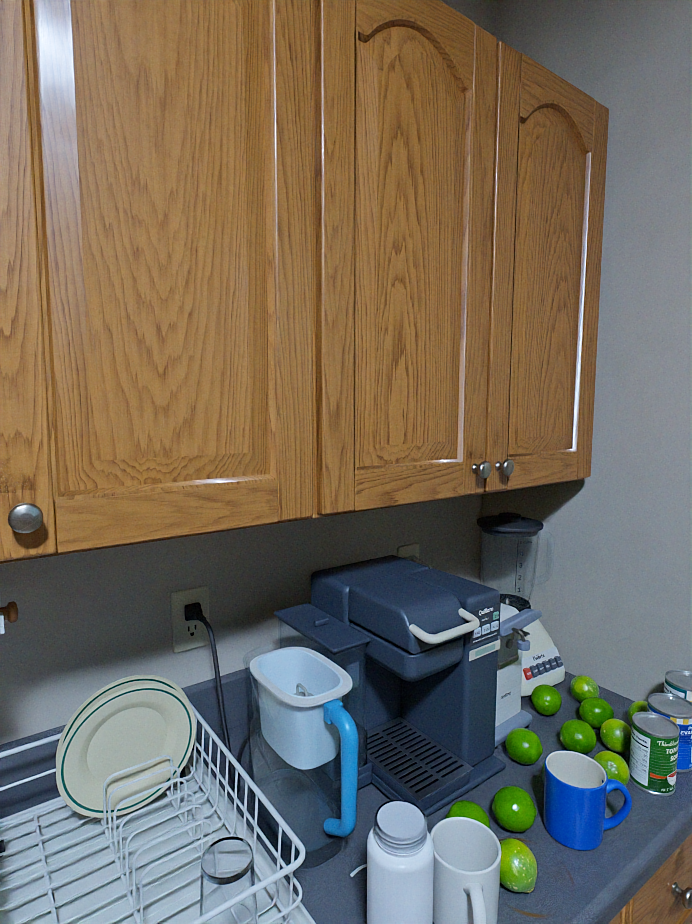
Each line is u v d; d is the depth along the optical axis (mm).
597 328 1108
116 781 761
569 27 1160
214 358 629
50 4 508
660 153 1030
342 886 685
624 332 1106
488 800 834
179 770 803
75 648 866
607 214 1119
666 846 757
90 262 543
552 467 1056
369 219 747
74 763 715
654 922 790
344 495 758
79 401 551
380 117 739
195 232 603
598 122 1045
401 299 790
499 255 908
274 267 664
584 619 1218
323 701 675
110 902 654
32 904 651
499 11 1299
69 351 543
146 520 598
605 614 1177
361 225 744
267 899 658
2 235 497
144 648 932
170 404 603
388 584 889
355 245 732
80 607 865
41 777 832
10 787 808
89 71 528
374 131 737
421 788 832
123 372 571
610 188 1110
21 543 528
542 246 977
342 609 904
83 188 533
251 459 672
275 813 629
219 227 619
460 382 889
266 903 652
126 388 574
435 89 793
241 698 1029
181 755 803
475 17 1266
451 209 834
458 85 828
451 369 867
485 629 864
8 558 523
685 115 991
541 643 1179
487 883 600
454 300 860
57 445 544
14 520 500
